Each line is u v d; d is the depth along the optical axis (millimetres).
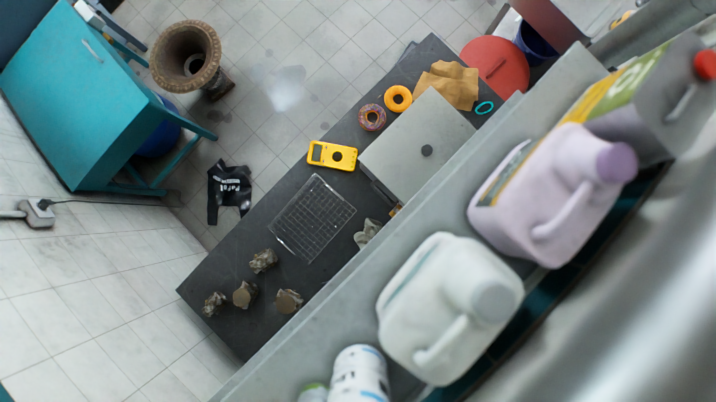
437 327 541
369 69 2548
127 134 1662
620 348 199
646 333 193
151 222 2140
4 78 1615
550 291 656
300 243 1660
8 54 1629
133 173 2302
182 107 2542
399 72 1684
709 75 452
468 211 725
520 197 547
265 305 1652
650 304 203
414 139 1371
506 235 588
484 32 2557
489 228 647
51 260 1203
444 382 541
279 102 2542
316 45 2554
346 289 740
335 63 2550
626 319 209
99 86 1611
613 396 184
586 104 664
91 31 1636
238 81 2547
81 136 1604
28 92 1612
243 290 1535
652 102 471
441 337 540
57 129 1605
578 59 755
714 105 472
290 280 1655
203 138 2535
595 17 1926
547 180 547
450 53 1686
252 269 1567
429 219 745
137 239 1858
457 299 501
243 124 2537
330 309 739
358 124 1676
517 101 1115
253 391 734
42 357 882
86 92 1610
